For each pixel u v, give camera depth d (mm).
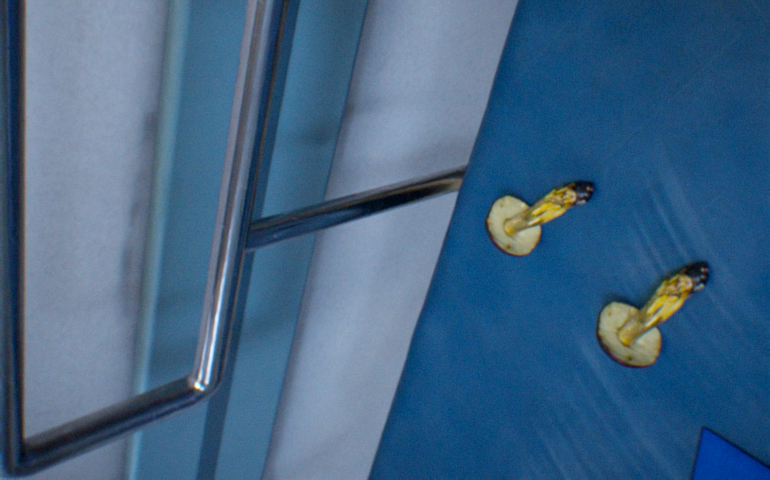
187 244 584
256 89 429
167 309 605
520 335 484
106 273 578
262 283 662
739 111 356
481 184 494
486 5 698
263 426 776
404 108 698
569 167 435
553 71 434
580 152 428
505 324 493
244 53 422
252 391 733
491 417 514
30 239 521
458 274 524
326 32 564
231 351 681
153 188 551
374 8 613
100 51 484
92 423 493
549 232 454
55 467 649
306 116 594
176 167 540
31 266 533
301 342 783
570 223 441
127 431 505
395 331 890
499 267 490
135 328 626
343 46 582
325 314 784
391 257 807
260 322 687
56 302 562
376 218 756
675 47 376
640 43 390
